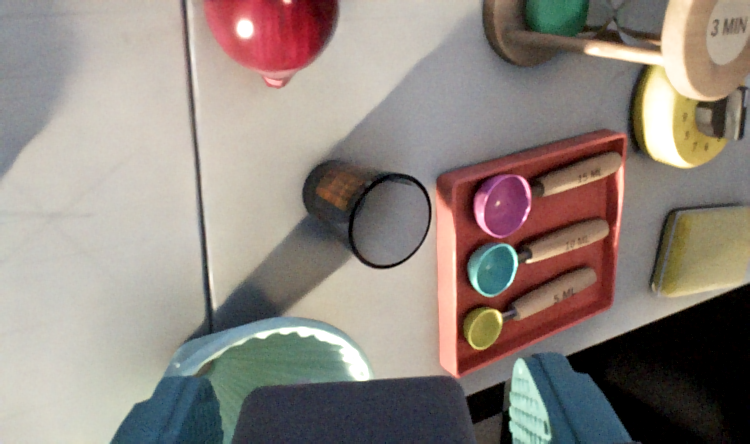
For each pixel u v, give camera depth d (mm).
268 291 400
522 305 494
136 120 333
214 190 364
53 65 307
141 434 148
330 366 352
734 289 1498
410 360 476
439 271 461
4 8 291
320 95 381
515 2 421
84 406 360
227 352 377
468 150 450
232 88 353
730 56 348
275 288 402
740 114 494
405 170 427
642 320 615
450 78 425
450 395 103
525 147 476
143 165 340
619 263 572
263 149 372
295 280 407
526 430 171
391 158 419
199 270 373
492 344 509
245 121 362
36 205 320
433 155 435
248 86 358
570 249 505
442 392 103
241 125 362
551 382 160
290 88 370
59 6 301
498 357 497
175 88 338
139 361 369
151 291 362
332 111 388
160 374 378
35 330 336
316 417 99
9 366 334
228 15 298
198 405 167
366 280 436
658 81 499
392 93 406
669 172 573
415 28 401
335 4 310
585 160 493
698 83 341
